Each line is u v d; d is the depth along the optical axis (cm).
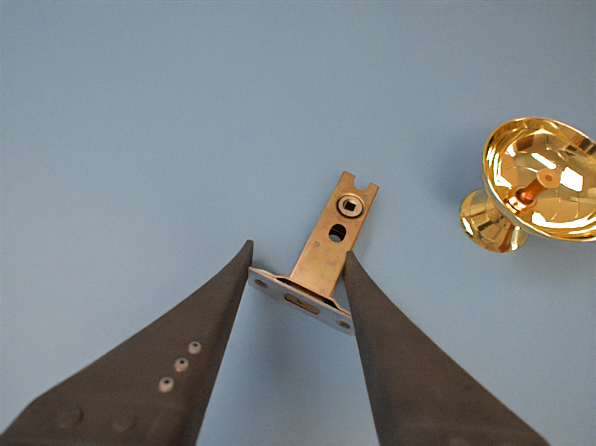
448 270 21.7
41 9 26.8
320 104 25.8
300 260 19.1
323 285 18.7
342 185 21.6
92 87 24.5
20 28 25.9
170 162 22.8
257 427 17.5
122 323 18.7
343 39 28.6
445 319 20.5
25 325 18.3
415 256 21.8
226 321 13.0
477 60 29.1
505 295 21.4
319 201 22.7
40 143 22.4
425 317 20.4
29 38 25.6
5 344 17.9
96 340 18.3
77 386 9.1
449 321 20.4
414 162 24.6
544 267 22.3
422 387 10.2
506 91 28.0
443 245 22.3
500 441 8.8
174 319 12.2
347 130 25.1
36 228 20.3
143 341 10.9
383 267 21.3
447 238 22.5
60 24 26.4
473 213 22.6
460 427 9.0
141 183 22.0
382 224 22.5
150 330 11.5
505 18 31.5
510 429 9.1
